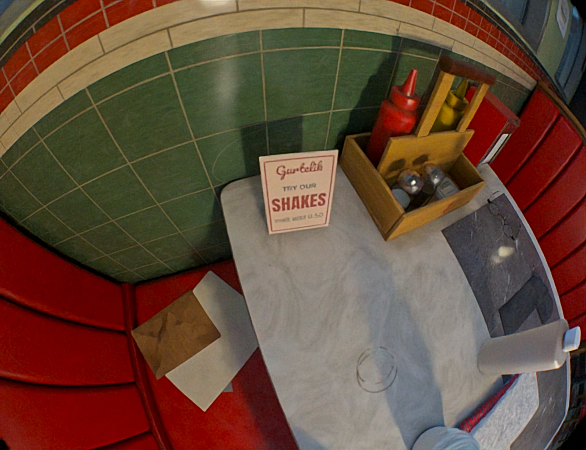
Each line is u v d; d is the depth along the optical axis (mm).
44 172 192
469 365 204
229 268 600
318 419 192
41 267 248
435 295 270
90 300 371
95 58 133
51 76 110
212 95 240
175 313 523
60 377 178
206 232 490
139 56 160
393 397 200
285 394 212
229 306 543
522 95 387
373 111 345
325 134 362
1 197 152
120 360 376
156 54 168
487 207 354
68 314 284
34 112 124
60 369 189
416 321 253
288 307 271
